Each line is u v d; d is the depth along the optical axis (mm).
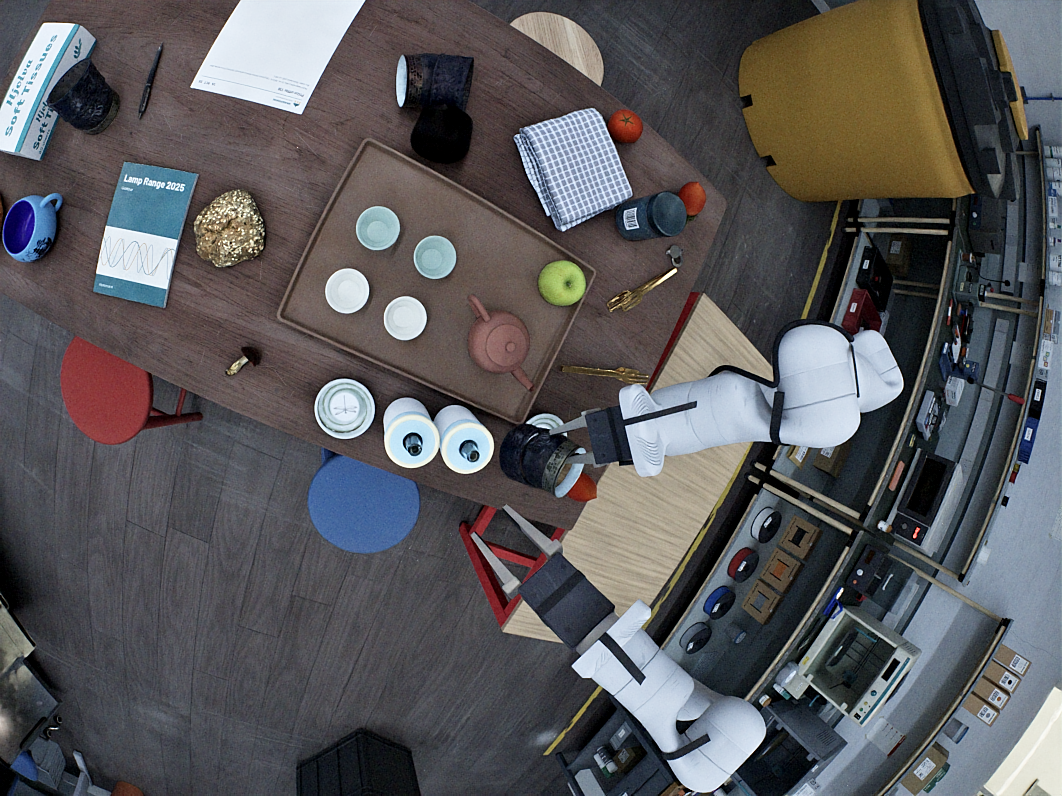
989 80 529
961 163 854
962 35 528
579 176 611
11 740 575
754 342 1925
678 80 1427
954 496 1336
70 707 1085
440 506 1562
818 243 1952
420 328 615
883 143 1068
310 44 463
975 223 1306
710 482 1204
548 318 722
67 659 1066
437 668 1776
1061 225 1003
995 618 1035
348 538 1002
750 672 2209
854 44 914
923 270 2009
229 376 565
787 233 1843
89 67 265
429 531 1573
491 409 718
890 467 1432
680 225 640
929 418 1389
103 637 1144
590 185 624
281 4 419
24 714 731
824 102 1170
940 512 1277
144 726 1287
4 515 865
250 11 404
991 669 863
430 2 501
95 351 662
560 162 592
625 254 745
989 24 712
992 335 1491
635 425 394
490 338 615
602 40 1279
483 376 709
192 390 547
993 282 1507
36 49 206
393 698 1743
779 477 1958
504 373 720
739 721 296
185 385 540
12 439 855
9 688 711
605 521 1090
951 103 703
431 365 673
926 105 800
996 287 1485
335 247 573
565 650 2031
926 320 1943
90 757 1157
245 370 573
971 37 522
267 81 460
